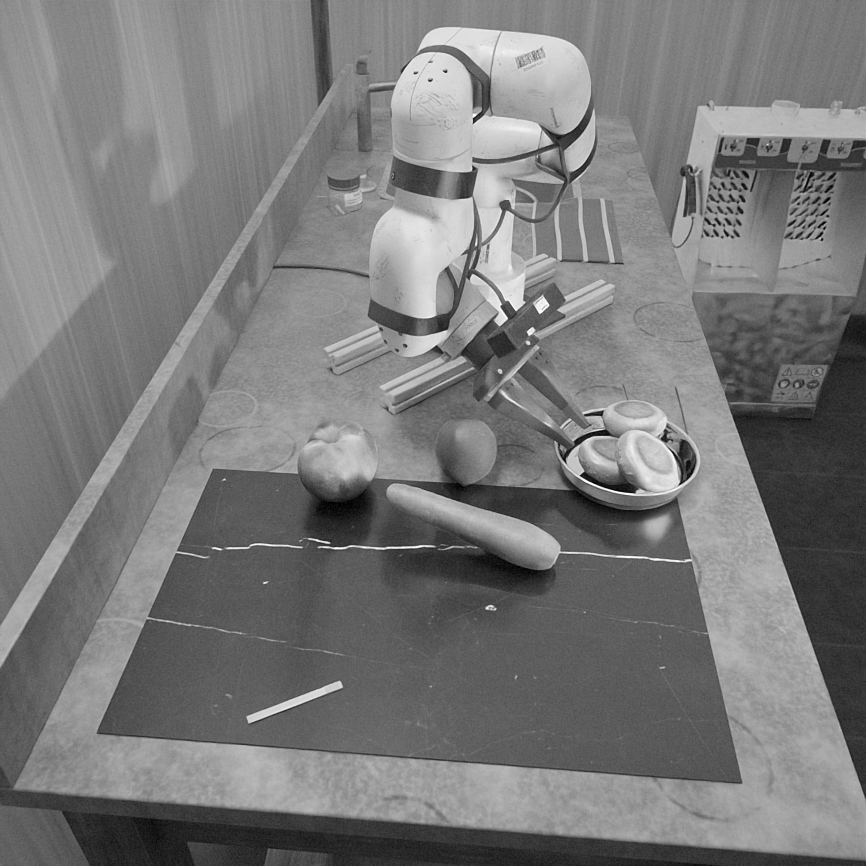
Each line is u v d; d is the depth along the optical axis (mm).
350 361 1131
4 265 908
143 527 891
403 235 821
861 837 636
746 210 2390
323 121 1703
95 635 777
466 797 657
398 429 1033
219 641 771
